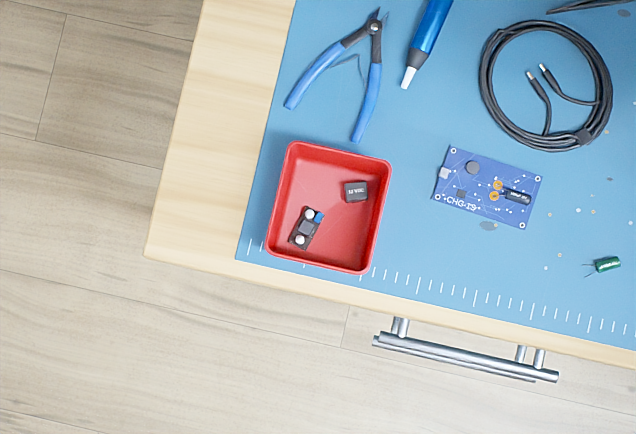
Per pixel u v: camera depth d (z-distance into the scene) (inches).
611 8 49.42
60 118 80.86
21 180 80.57
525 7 49.50
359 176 48.95
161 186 49.29
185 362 79.33
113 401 79.22
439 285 48.63
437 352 51.87
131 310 79.69
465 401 78.74
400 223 48.87
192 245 49.06
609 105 48.76
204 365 79.29
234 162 49.31
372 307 48.72
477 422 78.61
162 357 79.39
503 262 48.65
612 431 78.38
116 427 79.07
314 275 48.77
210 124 49.46
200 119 49.49
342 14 49.64
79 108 80.89
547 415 78.55
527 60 49.32
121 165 80.51
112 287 79.85
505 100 49.20
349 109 49.30
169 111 80.75
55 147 80.71
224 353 79.33
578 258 48.60
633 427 78.37
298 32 49.61
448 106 49.23
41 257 80.11
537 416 78.56
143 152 80.55
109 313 79.71
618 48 49.28
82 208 80.33
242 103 49.50
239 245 48.93
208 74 49.64
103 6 81.44
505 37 49.26
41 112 80.93
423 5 49.60
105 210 80.28
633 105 49.07
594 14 49.41
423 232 48.82
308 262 46.84
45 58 81.23
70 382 79.38
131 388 79.26
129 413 79.13
